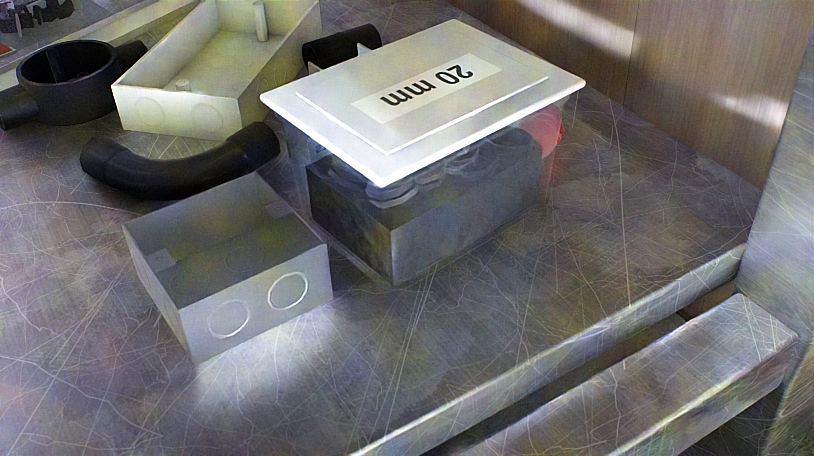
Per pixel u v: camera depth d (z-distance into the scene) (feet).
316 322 1.225
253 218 1.391
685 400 1.189
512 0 2.296
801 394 1.401
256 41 1.966
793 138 1.163
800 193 1.188
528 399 1.916
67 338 1.213
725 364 1.240
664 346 1.273
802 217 1.200
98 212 1.459
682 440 1.235
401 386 1.123
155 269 1.158
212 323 1.141
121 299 1.277
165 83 1.804
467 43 1.359
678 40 1.802
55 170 1.570
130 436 1.069
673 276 1.280
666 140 1.586
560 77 1.268
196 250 1.354
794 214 1.211
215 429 1.075
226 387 1.131
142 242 1.281
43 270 1.338
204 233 1.345
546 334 1.191
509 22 2.347
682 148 1.562
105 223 1.432
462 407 1.117
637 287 1.263
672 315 2.116
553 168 1.522
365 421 1.078
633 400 1.192
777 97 1.622
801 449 1.776
